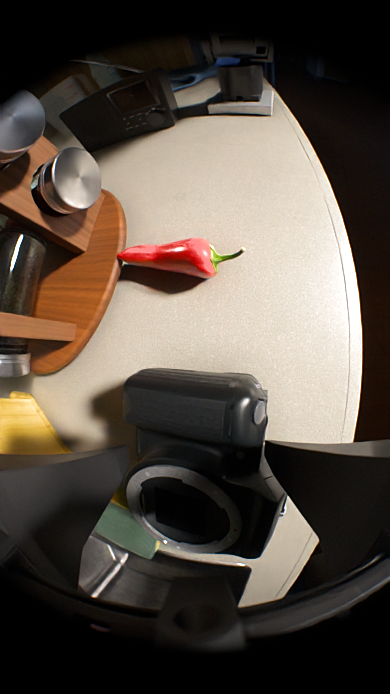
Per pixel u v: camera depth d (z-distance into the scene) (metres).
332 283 0.124
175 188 0.155
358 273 0.885
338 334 0.122
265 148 0.137
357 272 0.886
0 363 0.085
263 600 0.108
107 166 0.181
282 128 0.133
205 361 0.142
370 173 0.828
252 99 0.122
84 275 0.148
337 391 0.120
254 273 0.137
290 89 0.957
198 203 0.149
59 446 0.161
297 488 0.060
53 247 0.163
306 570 0.619
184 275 0.148
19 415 0.142
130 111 0.130
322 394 0.123
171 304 0.149
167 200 0.156
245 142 0.142
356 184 0.868
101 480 0.062
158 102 0.120
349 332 0.120
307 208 0.129
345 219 0.900
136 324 0.155
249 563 0.122
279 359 0.131
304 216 0.129
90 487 0.054
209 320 0.142
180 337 0.146
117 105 0.116
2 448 0.094
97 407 0.161
